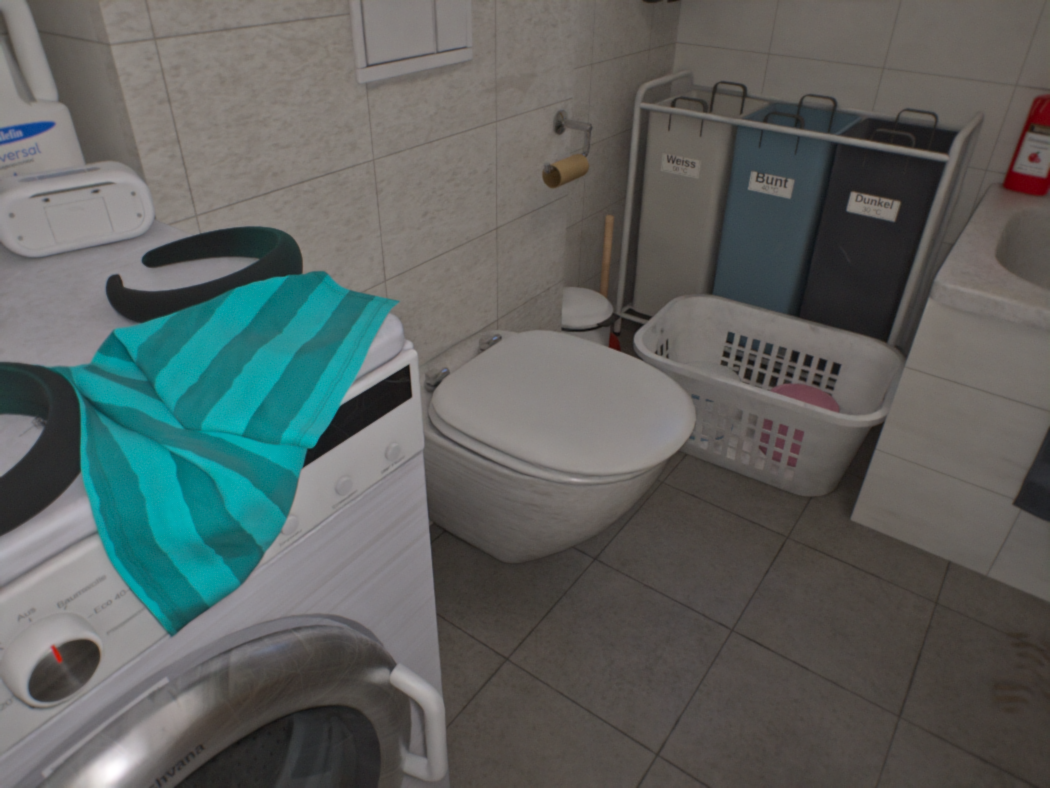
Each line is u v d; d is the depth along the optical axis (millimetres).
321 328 558
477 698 1240
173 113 831
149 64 791
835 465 1597
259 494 452
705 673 1287
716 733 1193
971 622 1386
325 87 987
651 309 2206
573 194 1932
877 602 1424
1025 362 1267
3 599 374
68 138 728
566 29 1381
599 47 1797
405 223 1204
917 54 1778
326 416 491
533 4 1279
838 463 1593
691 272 2067
